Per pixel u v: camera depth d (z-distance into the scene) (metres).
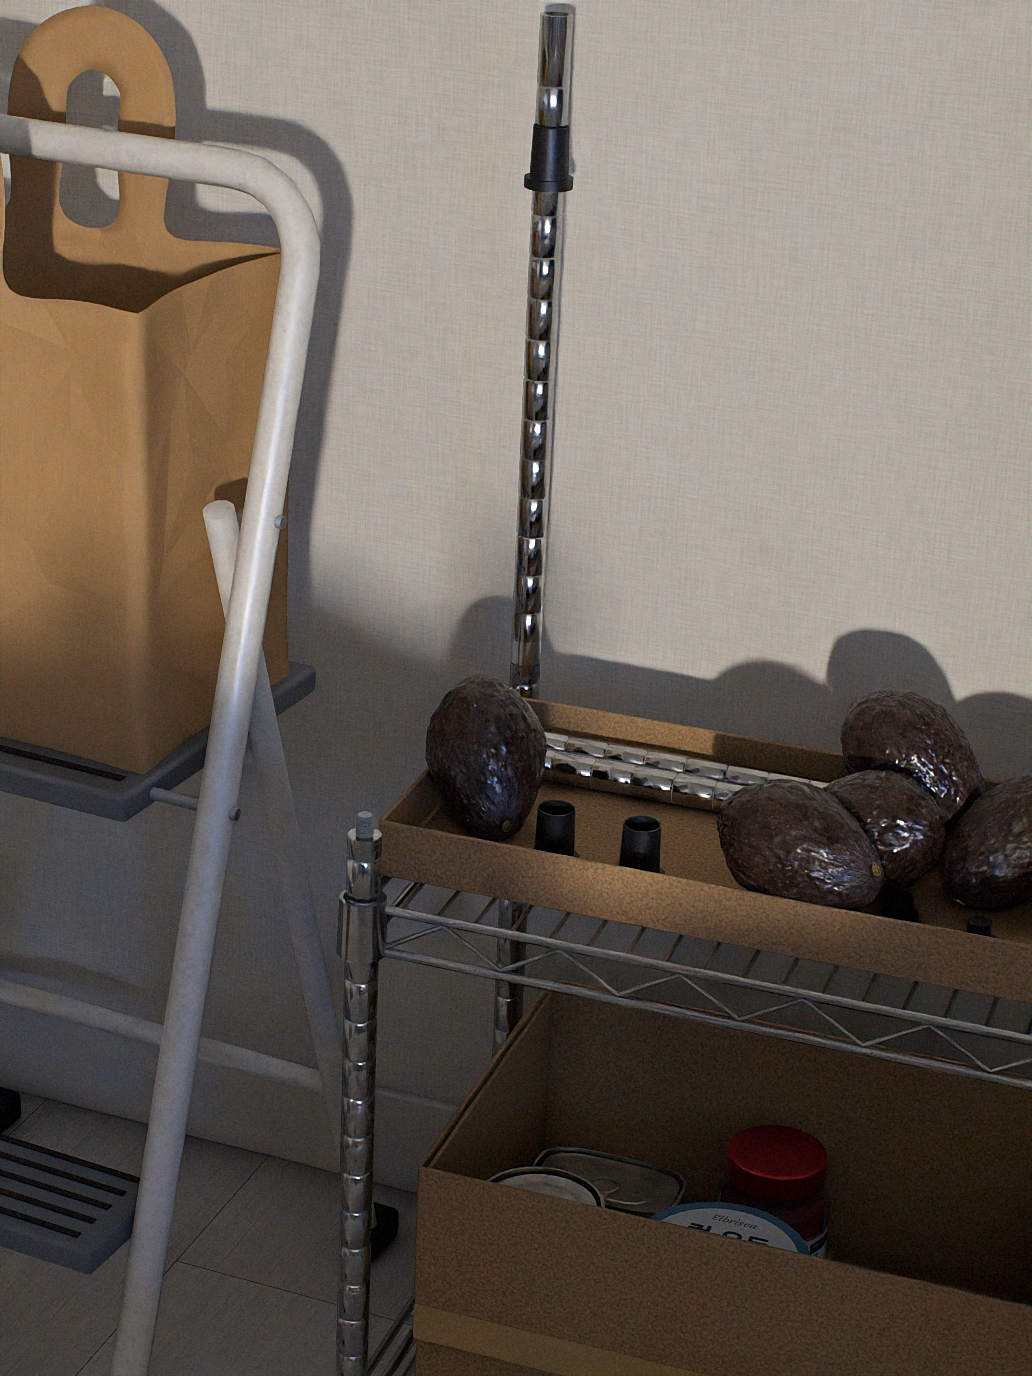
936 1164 1.725
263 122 1.768
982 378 1.655
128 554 1.520
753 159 1.658
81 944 2.064
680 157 1.675
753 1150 1.695
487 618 1.838
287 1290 1.906
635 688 1.816
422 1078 1.993
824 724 1.775
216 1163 2.049
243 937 2.006
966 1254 1.742
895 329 1.664
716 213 1.679
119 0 1.774
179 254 1.632
